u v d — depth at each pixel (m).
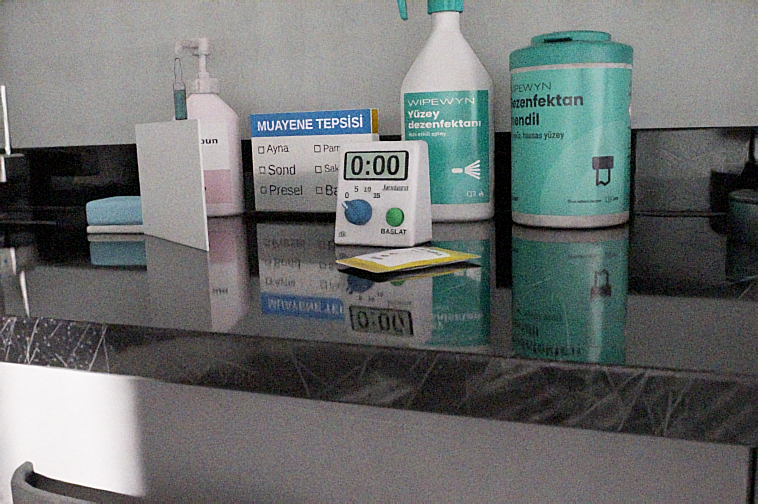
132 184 0.962
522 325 0.343
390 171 0.581
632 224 0.665
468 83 0.698
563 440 0.315
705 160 0.710
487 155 0.714
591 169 0.638
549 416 0.295
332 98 0.865
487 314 0.365
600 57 0.622
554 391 0.292
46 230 0.767
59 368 0.388
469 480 0.334
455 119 0.702
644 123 0.746
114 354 0.372
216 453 0.384
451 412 0.310
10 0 1.015
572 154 0.637
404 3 0.715
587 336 0.322
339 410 0.352
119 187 0.971
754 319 0.339
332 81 0.862
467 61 0.702
